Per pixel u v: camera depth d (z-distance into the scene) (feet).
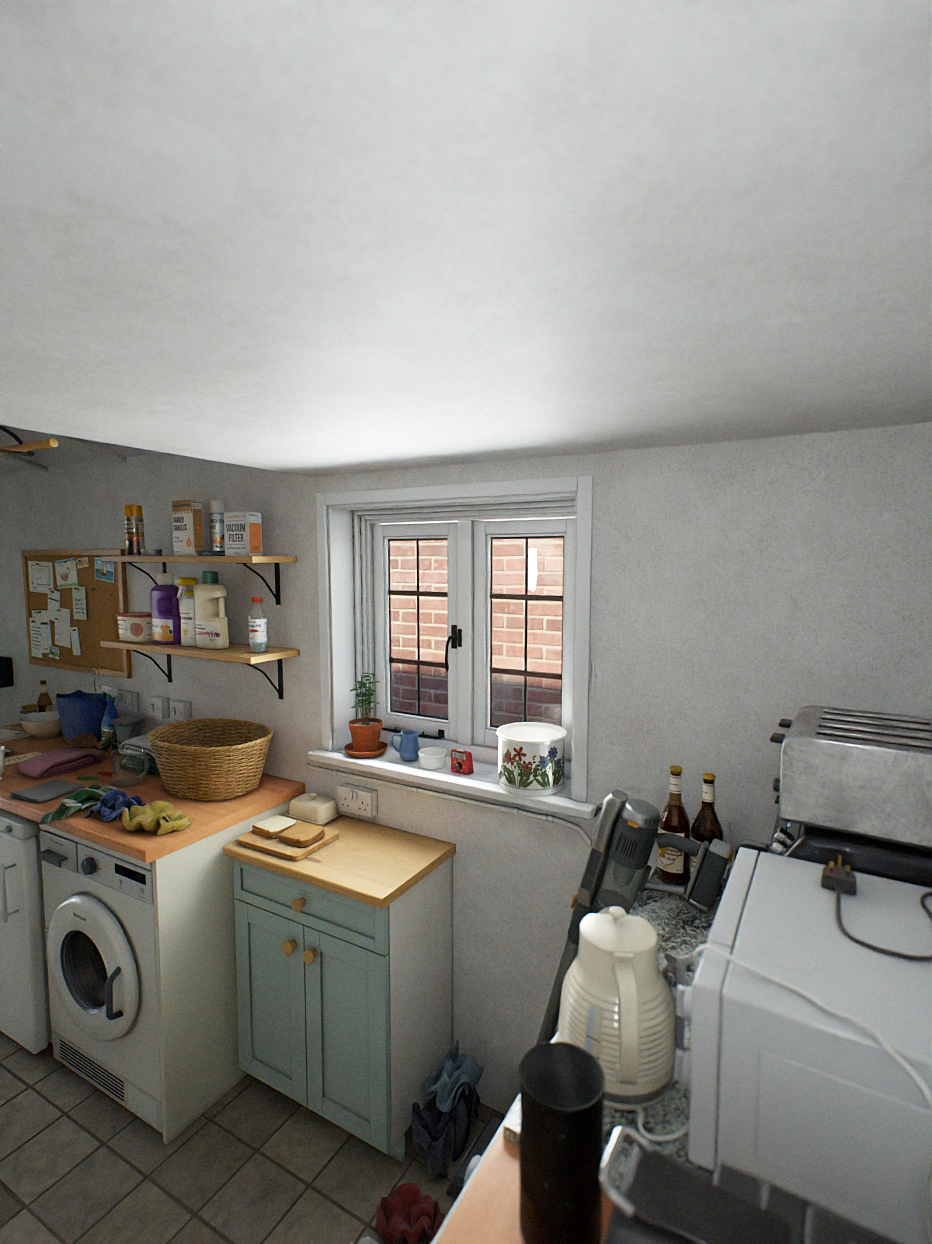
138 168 1.574
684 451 5.162
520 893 6.285
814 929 3.034
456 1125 6.076
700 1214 1.862
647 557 5.382
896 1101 2.317
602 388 3.504
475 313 2.455
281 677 7.680
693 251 1.970
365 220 1.796
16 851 7.078
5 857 7.215
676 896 4.975
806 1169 2.490
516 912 6.327
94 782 7.701
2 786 7.591
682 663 5.313
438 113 1.372
